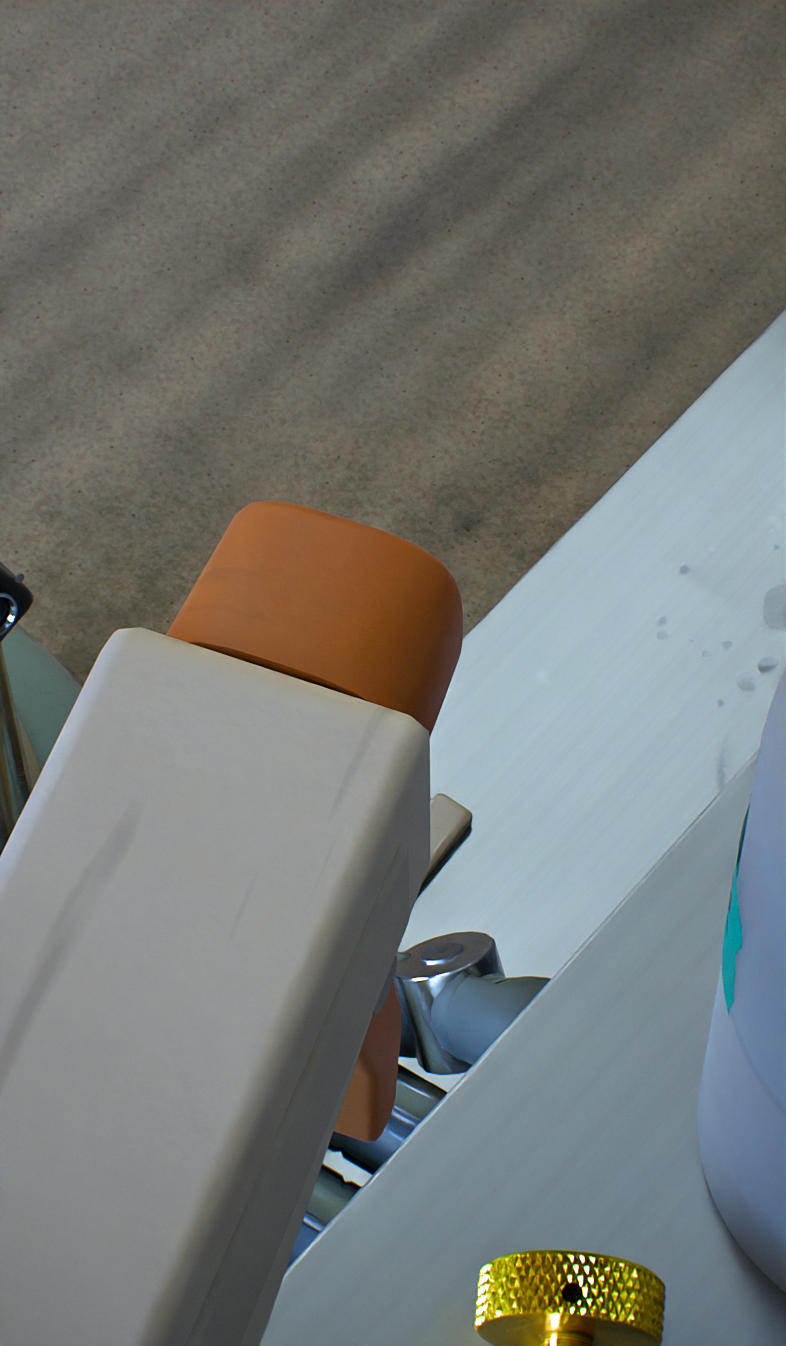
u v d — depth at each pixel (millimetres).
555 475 2229
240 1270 202
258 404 2262
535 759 1082
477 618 2170
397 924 217
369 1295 464
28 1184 196
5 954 203
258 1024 201
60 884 206
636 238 2336
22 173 2372
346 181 2365
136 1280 193
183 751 210
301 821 207
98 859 206
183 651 214
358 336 2292
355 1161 552
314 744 210
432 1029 550
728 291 2310
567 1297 442
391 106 2402
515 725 1089
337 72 2420
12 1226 194
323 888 205
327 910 205
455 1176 473
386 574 218
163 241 2338
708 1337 460
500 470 2232
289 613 216
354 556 219
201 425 2254
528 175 2367
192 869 206
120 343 2291
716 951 492
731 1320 461
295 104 2404
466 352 2284
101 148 2384
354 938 208
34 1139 197
